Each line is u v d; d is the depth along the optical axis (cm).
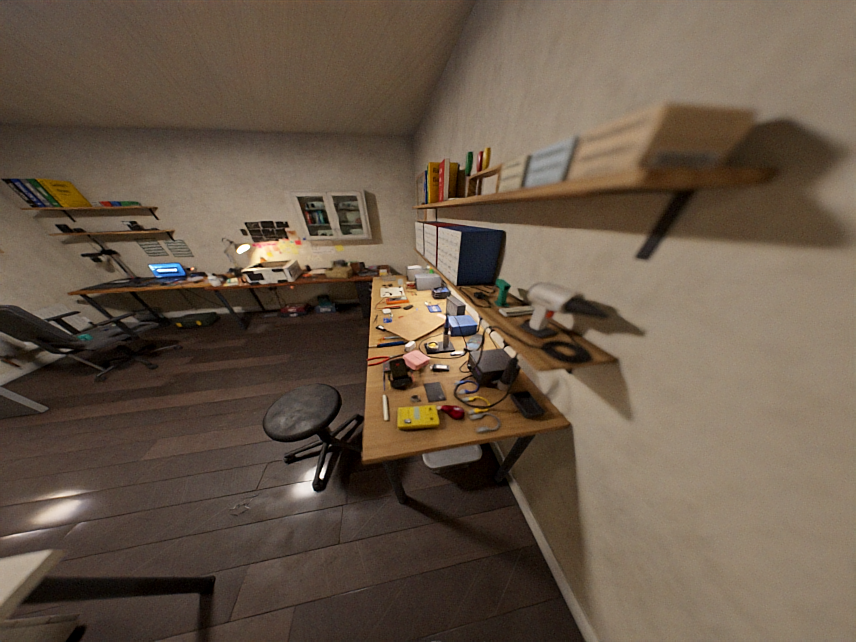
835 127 21.7
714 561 35.6
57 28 85.7
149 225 226.4
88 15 80.5
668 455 39.8
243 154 203.9
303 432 86.9
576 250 52.5
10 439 134.3
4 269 188.6
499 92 72.8
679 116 22.9
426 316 117.8
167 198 215.1
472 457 100.1
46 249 213.8
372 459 54.3
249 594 77.5
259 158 207.5
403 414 63.3
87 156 188.6
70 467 118.4
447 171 100.5
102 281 252.4
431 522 94.4
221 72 114.1
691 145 25.0
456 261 87.0
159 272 246.9
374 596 76.5
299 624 71.6
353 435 132.2
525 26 58.0
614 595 56.1
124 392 168.6
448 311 124.2
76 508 101.6
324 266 284.1
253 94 135.5
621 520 51.1
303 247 265.0
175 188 211.3
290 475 112.6
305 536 91.2
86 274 239.7
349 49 100.0
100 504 102.8
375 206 249.5
